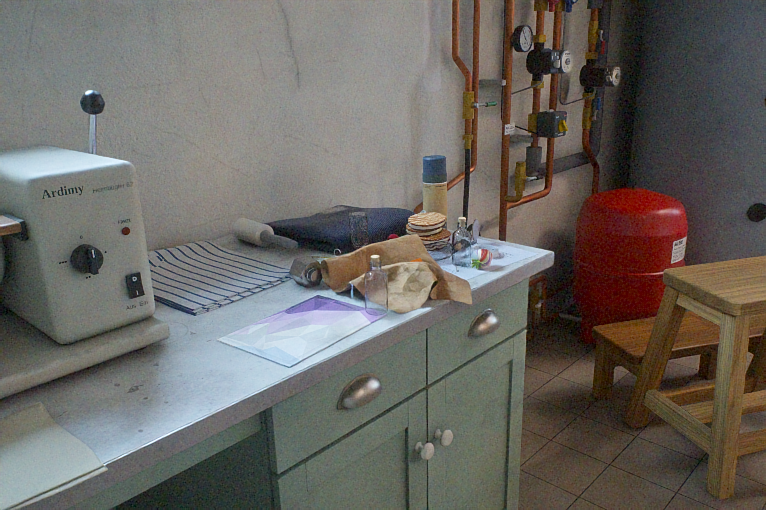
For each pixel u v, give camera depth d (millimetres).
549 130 2362
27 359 903
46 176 872
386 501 1236
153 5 1396
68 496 710
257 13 1588
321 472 1071
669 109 2754
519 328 1471
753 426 2175
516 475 1607
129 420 821
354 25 1825
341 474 1122
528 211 2733
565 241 3038
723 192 2687
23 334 984
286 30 1660
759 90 2536
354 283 1180
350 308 1147
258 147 1667
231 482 1104
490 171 2466
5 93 1223
